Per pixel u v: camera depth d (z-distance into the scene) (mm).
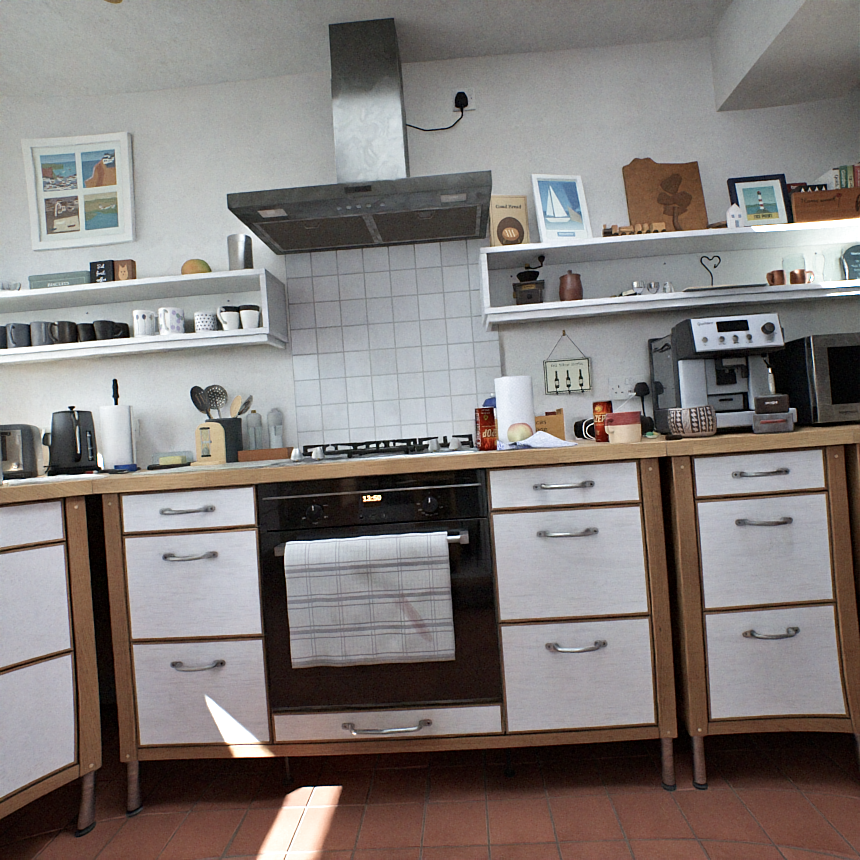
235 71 2060
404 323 2064
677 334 1706
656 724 1386
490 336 2049
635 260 2030
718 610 1393
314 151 2098
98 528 2108
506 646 1406
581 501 1405
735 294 1823
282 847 1286
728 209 2027
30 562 1358
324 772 1575
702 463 1393
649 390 2019
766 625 1379
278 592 1432
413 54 2042
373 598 1352
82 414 1953
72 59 1962
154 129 2128
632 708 1390
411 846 1261
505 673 1405
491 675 1404
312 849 1272
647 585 1394
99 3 1745
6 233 2146
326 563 1354
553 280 2042
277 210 1690
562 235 1889
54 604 1386
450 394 2052
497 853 1221
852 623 1367
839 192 1809
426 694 1410
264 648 1433
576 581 1402
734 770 1448
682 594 1389
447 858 1217
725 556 1387
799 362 1643
